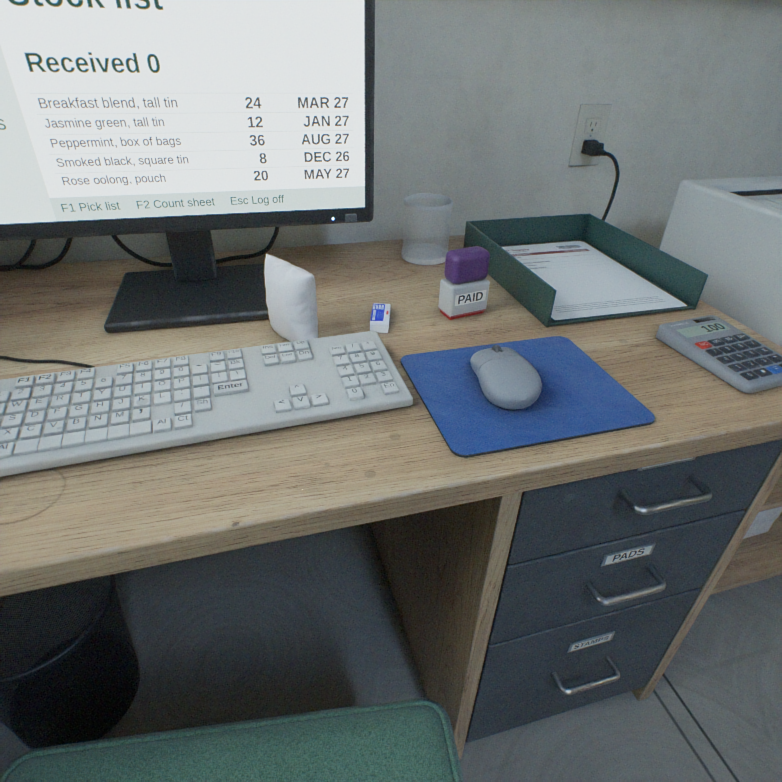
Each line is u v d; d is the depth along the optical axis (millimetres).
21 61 577
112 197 671
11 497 455
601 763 957
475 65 956
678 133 1140
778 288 851
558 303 780
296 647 1120
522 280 780
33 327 699
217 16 596
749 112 1159
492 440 527
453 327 729
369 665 1092
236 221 724
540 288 736
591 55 1002
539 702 912
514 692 861
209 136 660
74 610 1175
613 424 554
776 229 840
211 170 681
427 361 647
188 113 641
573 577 711
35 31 566
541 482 515
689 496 623
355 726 553
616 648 876
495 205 1115
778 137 1215
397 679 1070
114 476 479
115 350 657
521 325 739
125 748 536
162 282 792
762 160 1237
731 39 1059
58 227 676
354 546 1338
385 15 877
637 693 1043
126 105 622
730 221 917
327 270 882
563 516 627
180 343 675
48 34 570
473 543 677
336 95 669
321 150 700
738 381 615
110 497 458
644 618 843
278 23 613
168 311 716
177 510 448
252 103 651
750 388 607
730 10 1027
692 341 678
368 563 1298
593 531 662
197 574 1259
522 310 778
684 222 1010
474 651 748
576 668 876
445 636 857
